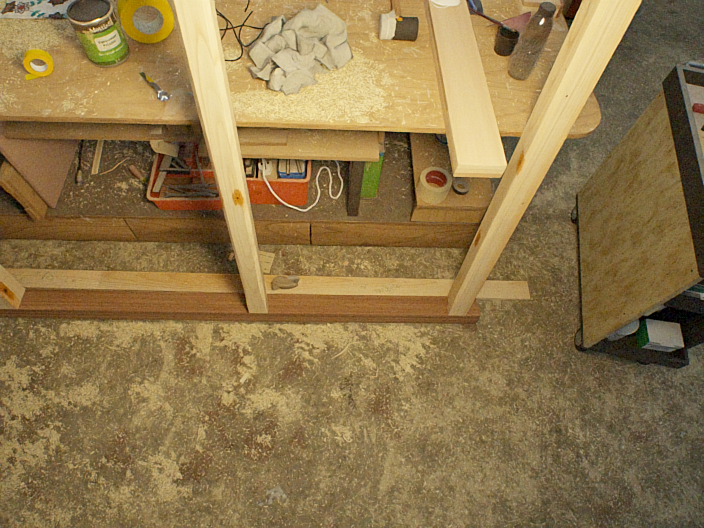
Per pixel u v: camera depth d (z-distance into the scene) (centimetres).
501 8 139.4
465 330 182.0
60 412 157.8
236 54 121.5
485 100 112.6
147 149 185.6
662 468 160.9
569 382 174.3
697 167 120.4
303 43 115.6
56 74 114.4
